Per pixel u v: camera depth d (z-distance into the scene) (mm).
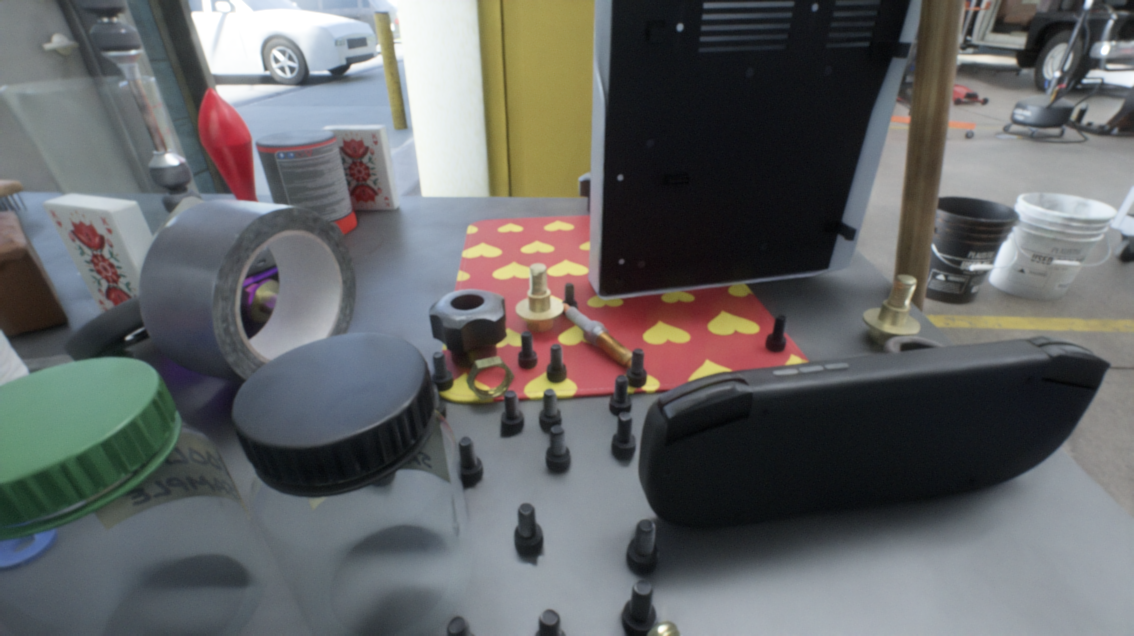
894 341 327
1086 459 1417
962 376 204
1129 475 1368
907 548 223
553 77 1380
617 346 333
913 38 351
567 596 207
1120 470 1382
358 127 568
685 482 211
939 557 219
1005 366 206
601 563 219
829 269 439
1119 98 6395
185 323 266
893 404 206
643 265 399
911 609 200
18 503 134
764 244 412
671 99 340
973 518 235
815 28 336
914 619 197
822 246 425
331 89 8344
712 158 366
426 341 367
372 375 166
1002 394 214
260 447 143
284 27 8317
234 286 268
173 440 168
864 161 395
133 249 357
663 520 224
